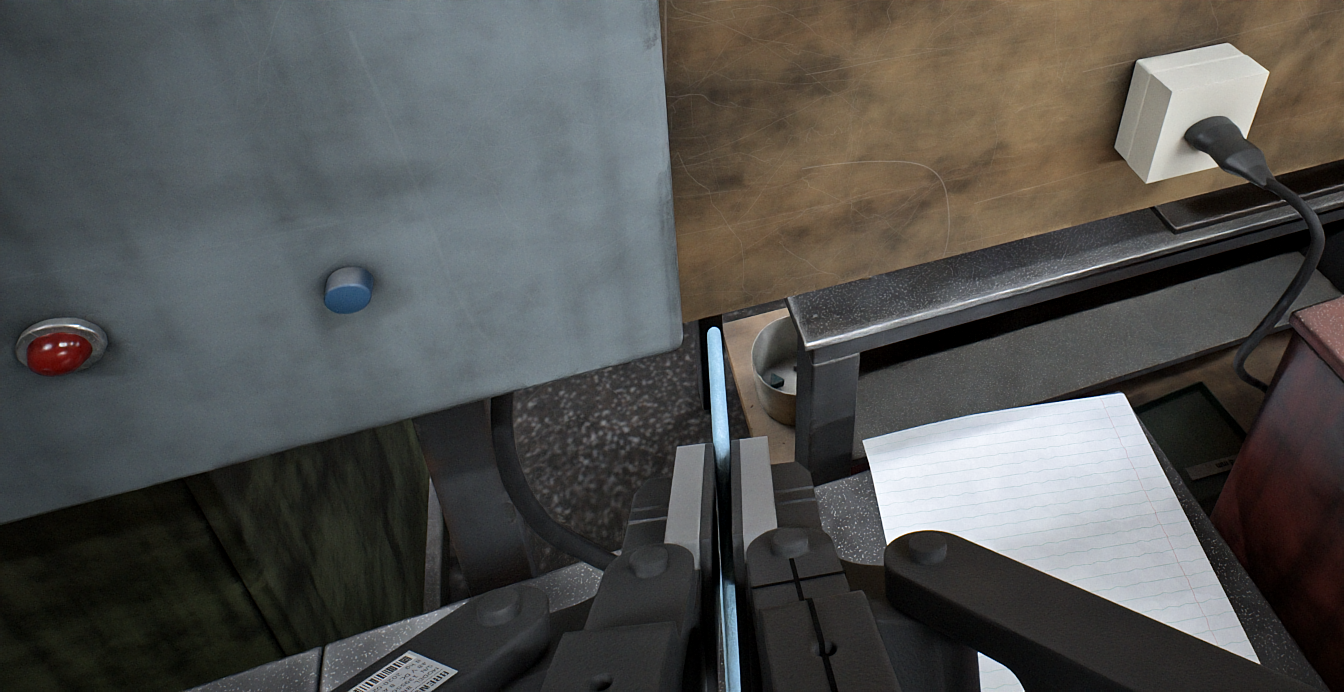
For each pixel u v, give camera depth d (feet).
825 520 2.022
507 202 0.990
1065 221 1.932
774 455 4.112
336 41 0.832
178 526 2.060
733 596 0.495
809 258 1.716
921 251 1.819
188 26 0.781
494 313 1.064
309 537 2.598
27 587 2.001
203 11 0.779
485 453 1.728
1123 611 0.336
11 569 1.960
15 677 2.125
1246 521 2.165
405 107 0.890
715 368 0.568
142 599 2.137
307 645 2.462
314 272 0.951
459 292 1.031
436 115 0.906
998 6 1.553
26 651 2.095
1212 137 1.686
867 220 1.717
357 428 1.083
